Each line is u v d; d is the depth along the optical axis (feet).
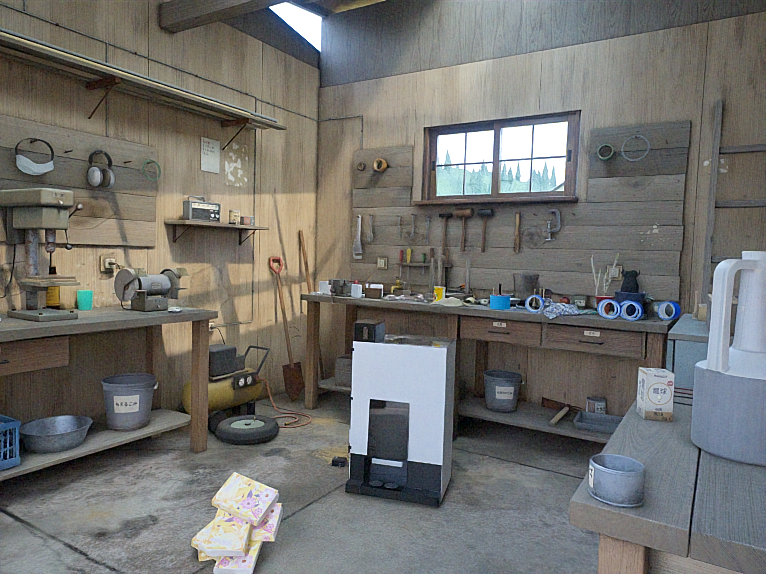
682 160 10.254
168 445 10.220
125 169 10.084
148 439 10.510
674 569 2.926
